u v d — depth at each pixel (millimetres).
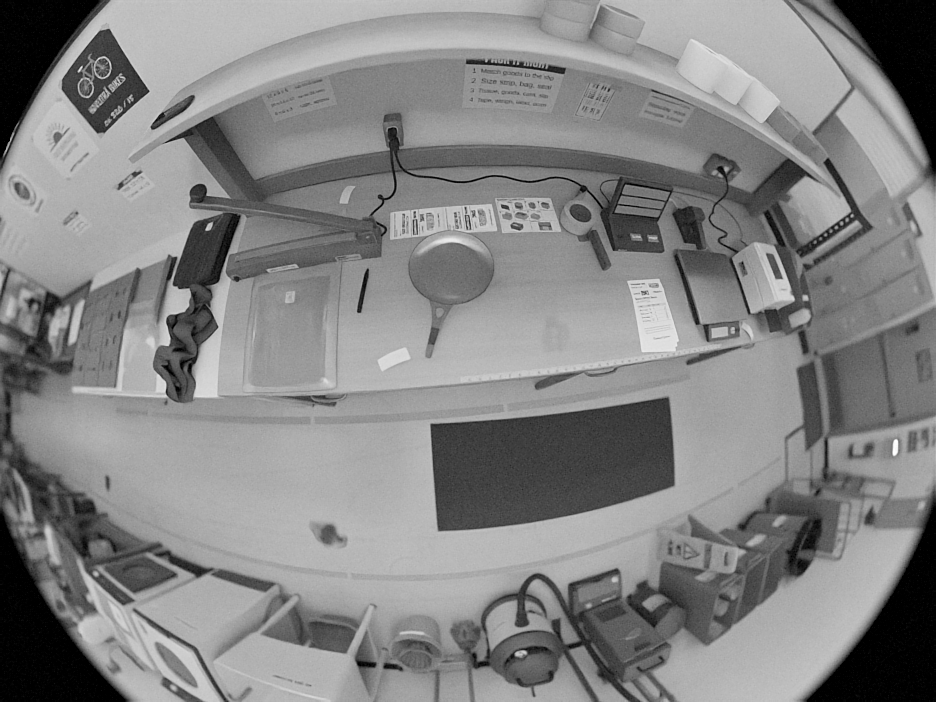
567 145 884
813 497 946
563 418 1605
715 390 1683
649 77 363
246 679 464
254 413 1520
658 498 1476
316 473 1456
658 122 728
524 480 1503
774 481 1472
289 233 846
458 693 842
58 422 1145
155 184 621
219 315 810
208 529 1256
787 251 766
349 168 852
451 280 814
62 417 1185
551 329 791
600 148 887
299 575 1255
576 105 713
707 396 1669
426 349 714
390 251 836
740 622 682
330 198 888
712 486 1488
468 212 881
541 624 965
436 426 1567
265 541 1297
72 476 1021
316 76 340
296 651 673
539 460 1536
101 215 563
